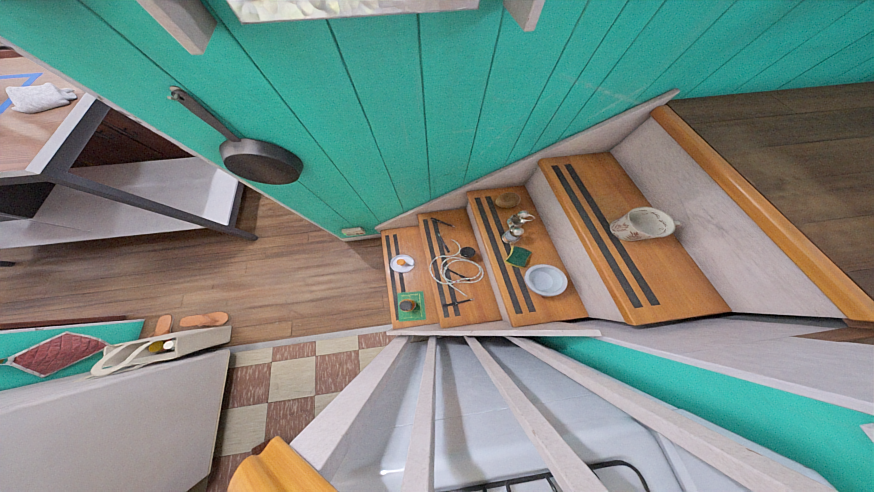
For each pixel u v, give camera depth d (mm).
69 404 592
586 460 295
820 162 472
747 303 486
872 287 356
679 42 422
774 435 260
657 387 398
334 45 354
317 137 536
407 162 682
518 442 311
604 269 560
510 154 712
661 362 380
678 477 287
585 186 673
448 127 560
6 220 1205
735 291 502
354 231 1180
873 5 402
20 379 821
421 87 444
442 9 271
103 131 1275
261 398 1045
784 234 403
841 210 419
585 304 688
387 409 460
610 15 363
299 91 419
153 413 748
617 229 576
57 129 677
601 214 629
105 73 350
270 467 231
